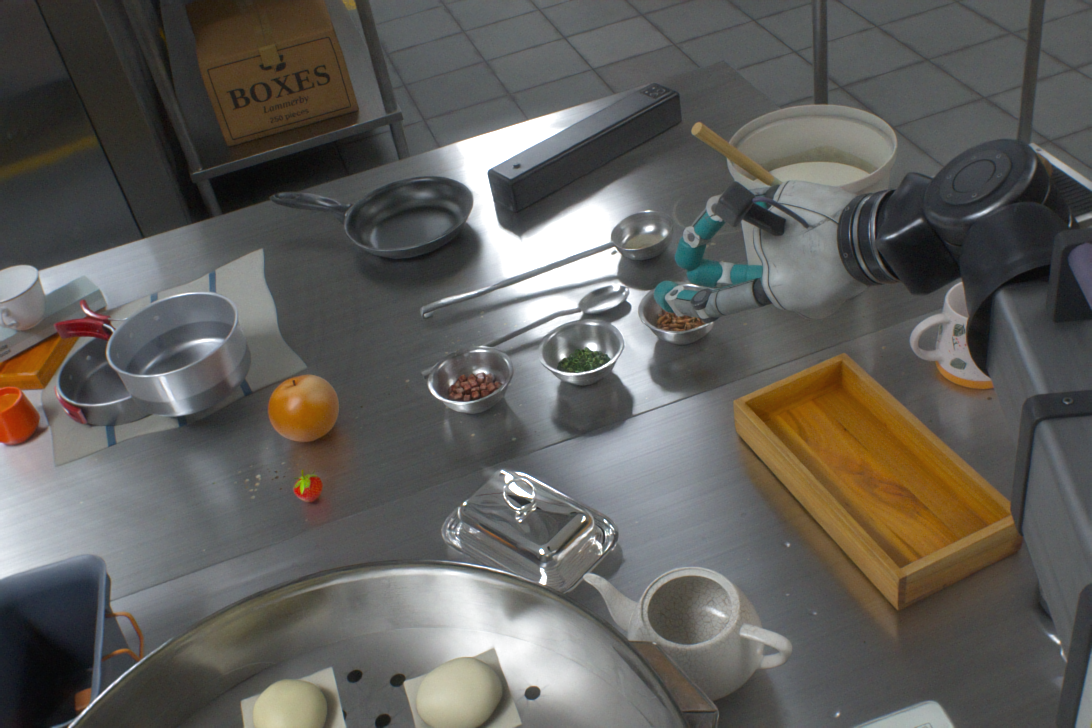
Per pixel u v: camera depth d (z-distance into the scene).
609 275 1.667
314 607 1.016
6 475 1.538
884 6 3.999
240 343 1.516
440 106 3.953
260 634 1.013
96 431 1.577
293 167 3.786
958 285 1.379
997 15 3.818
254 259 1.850
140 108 3.088
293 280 1.788
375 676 1.012
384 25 4.566
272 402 1.456
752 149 1.566
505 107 3.872
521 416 1.466
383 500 1.390
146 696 0.967
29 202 3.119
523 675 0.989
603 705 0.954
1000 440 1.307
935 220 0.680
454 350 1.591
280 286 1.781
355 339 1.646
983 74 3.540
